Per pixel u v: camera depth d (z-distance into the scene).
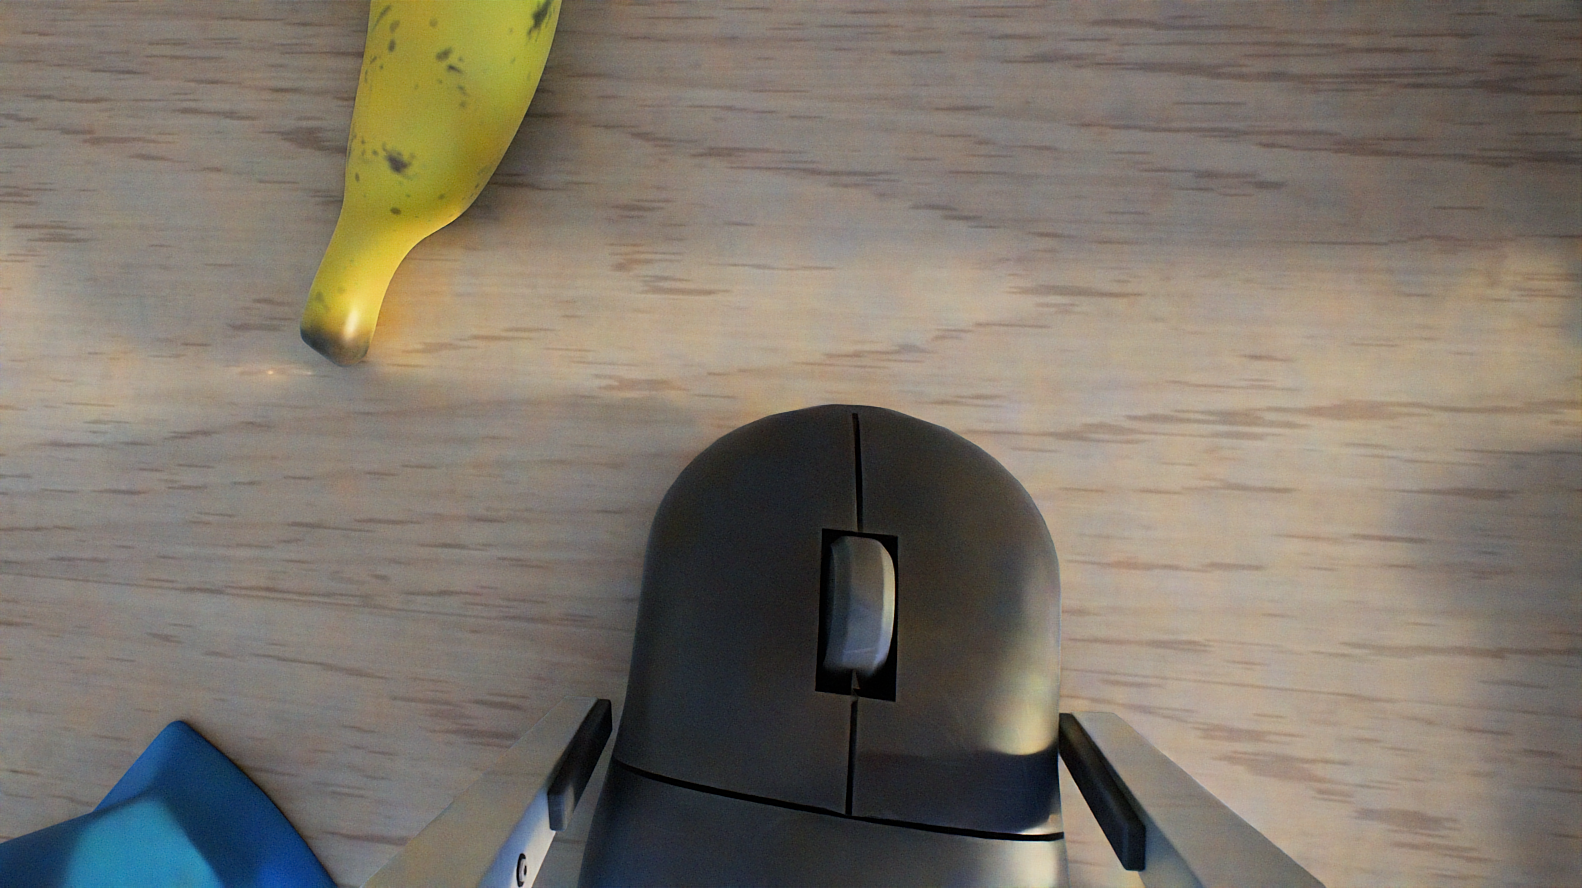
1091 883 0.147
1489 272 0.148
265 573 0.172
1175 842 0.098
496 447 0.168
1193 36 0.157
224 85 0.183
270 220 0.179
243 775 0.168
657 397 0.165
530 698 0.163
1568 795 0.140
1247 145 0.155
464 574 0.167
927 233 0.161
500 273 0.171
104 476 0.179
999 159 0.160
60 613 0.178
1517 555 0.143
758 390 0.162
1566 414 0.144
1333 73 0.154
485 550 0.167
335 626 0.169
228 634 0.172
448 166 0.150
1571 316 0.145
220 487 0.175
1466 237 0.149
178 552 0.175
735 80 0.168
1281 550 0.148
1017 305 0.157
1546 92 0.149
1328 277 0.151
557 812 0.124
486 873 0.101
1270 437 0.150
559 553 0.165
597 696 0.161
